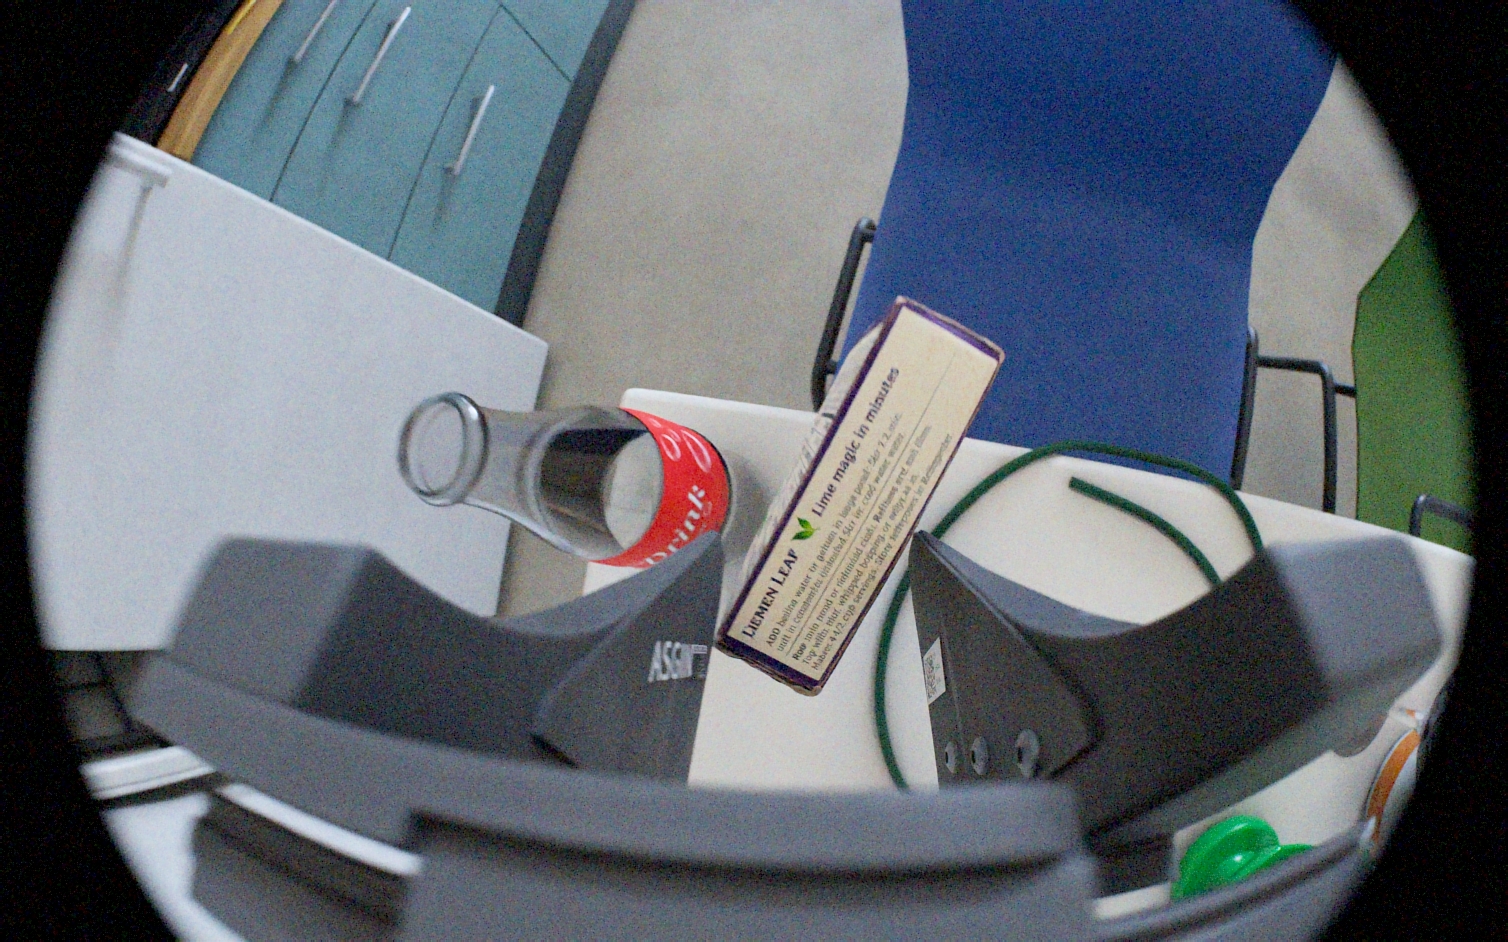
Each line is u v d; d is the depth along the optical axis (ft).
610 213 4.095
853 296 3.505
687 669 0.366
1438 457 1.201
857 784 0.929
